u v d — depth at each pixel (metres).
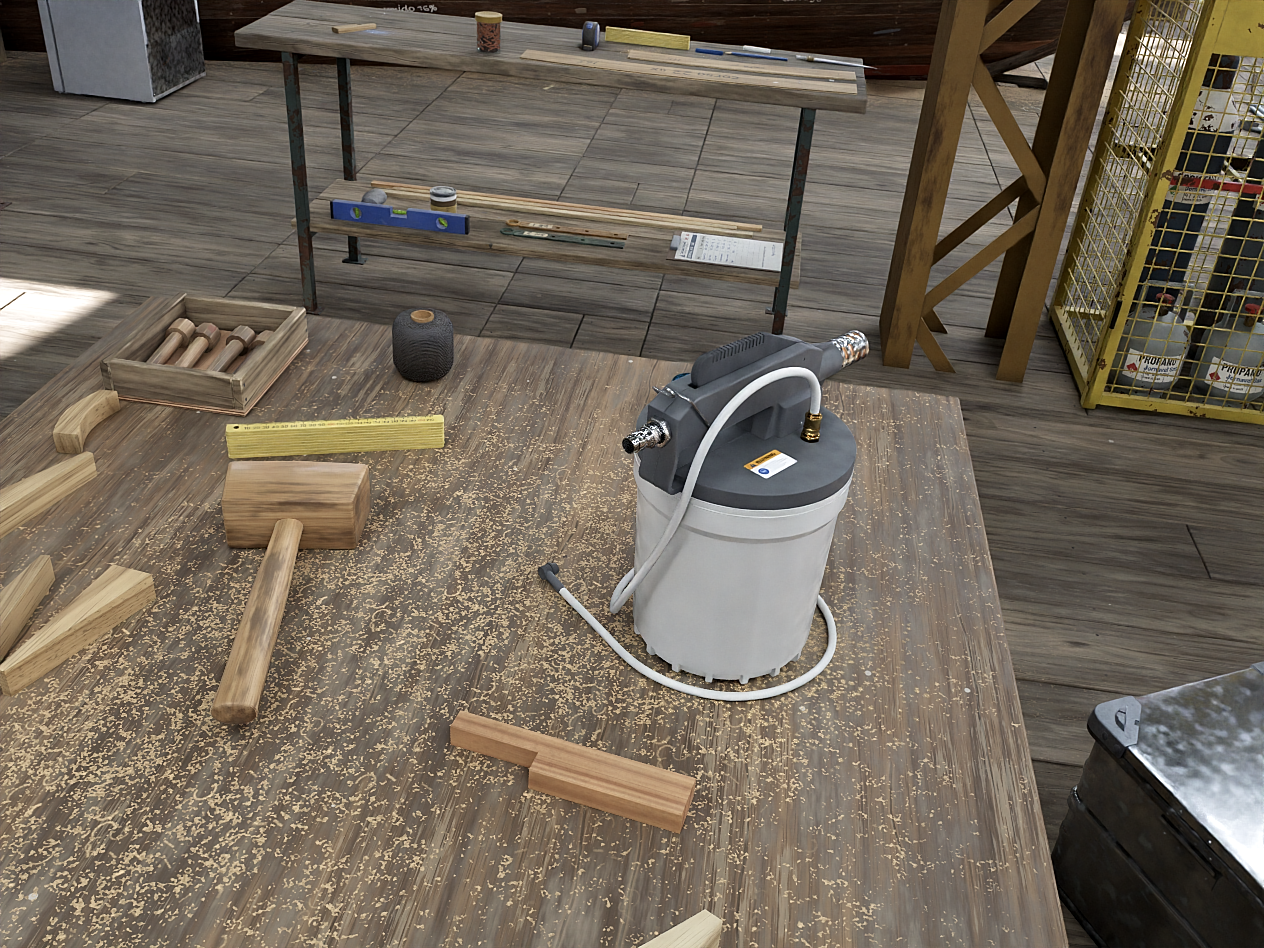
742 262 3.310
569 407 1.443
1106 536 2.771
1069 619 2.494
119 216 3.983
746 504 0.927
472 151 4.828
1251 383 3.187
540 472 1.315
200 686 0.998
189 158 4.518
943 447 1.425
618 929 0.827
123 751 0.931
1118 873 1.754
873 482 1.347
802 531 0.955
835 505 0.970
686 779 0.919
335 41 3.040
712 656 1.025
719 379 0.925
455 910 0.830
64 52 4.974
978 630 1.135
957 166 5.124
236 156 4.573
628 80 2.982
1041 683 2.317
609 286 3.782
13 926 0.795
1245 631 2.503
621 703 1.016
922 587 1.186
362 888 0.840
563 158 4.835
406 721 0.980
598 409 1.444
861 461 1.384
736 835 0.904
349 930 0.811
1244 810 1.601
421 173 4.560
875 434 1.440
